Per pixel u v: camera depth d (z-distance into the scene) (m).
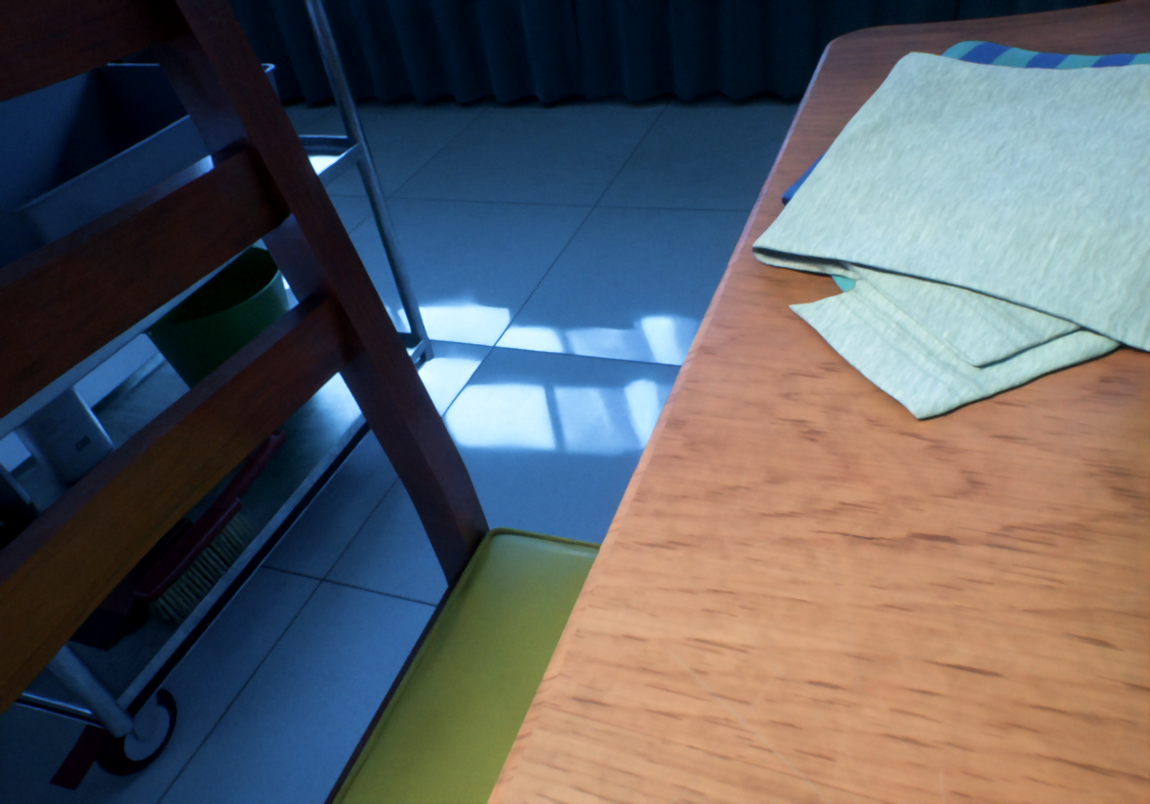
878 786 0.160
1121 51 0.400
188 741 1.071
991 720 0.167
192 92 0.438
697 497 0.223
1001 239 0.268
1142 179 0.270
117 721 0.934
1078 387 0.235
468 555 0.628
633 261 1.834
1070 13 0.448
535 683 0.534
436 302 1.821
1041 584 0.188
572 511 1.278
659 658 0.187
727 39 2.316
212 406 0.439
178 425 0.423
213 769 1.035
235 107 0.435
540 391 1.523
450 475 0.596
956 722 0.167
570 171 2.246
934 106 0.322
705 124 2.354
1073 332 0.247
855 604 0.191
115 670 0.985
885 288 0.272
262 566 1.287
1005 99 0.320
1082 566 0.191
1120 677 0.170
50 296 0.372
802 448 0.232
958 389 0.237
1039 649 0.177
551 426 1.441
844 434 0.234
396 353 0.545
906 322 0.261
